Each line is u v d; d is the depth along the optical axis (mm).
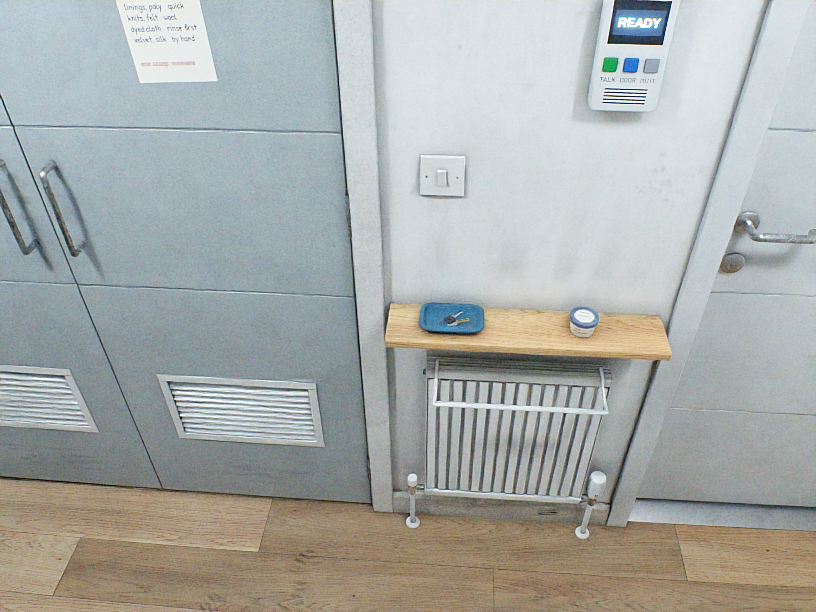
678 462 1928
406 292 1500
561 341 1421
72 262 1525
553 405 1623
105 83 1237
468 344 1417
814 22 1139
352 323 1576
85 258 1514
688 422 1815
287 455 1927
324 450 1898
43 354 1735
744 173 1229
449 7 1102
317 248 1444
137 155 1331
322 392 1740
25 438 1984
